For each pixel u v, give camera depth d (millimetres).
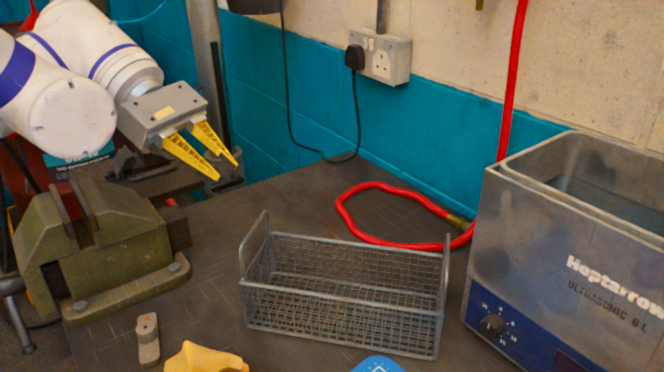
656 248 412
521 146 796
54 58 649
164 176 1135
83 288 685
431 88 922
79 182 713
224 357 587
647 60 604
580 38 663
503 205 534
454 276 763
